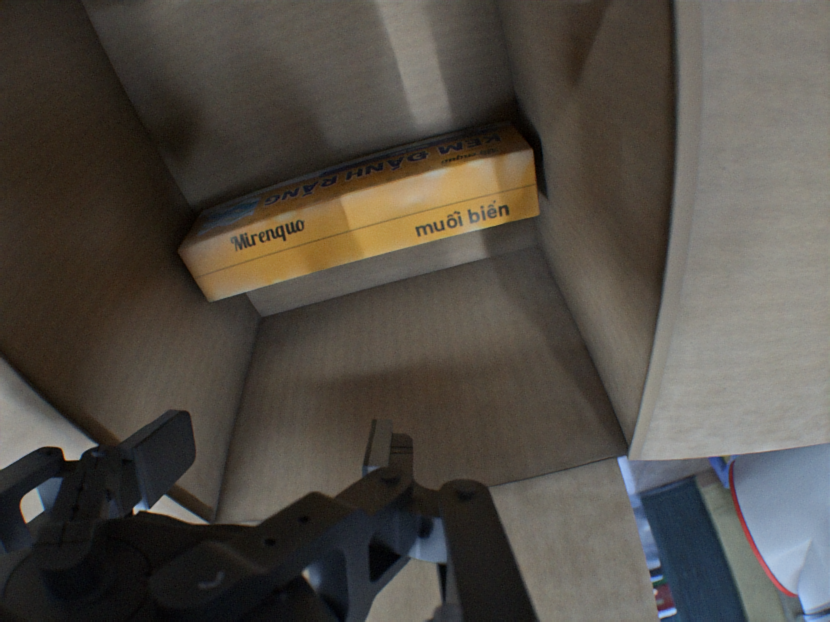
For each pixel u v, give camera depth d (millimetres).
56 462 96
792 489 184
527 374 212
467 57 200
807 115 60
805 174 68
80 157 156
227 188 240
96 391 147
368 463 113
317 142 227
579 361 208
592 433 179
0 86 108
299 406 237
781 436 134
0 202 112
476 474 182
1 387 106
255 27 181
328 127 221
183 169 228
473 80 209
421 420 210
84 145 159
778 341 102
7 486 77
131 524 77
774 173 71
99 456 101
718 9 53
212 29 178
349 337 267
